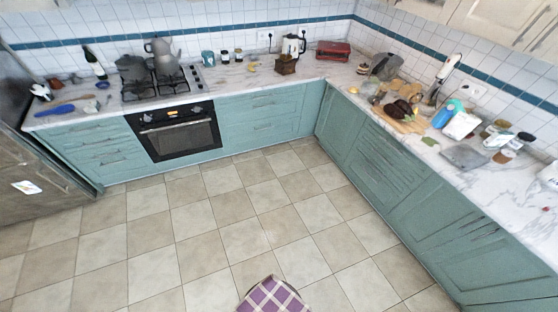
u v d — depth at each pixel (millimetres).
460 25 1186
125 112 1500
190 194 2058
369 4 2017
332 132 2149
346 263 1690
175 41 1822
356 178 2022
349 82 1852
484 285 1248
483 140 1406
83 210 1914
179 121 1712
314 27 2174
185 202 1999
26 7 1163
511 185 1167
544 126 1248
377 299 1536
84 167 1764
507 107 1367
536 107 1254
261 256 1704
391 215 1751
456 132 1357
